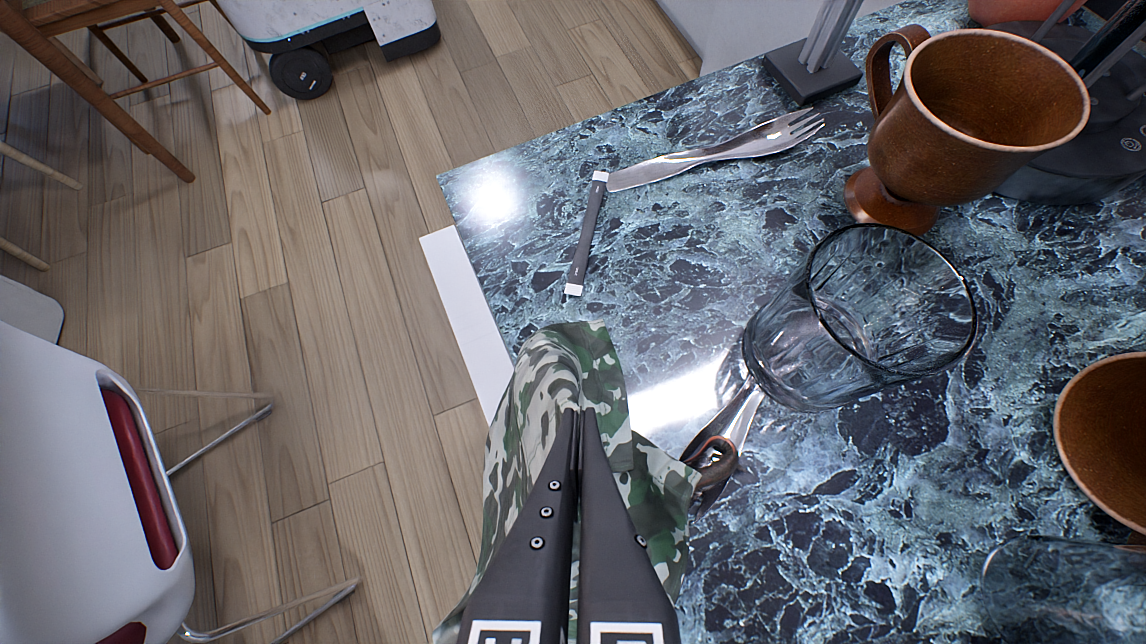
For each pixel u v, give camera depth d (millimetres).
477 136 1579
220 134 1640
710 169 391
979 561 271
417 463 1165
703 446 289
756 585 272
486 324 349
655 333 336
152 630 643
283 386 1262
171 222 1498
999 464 291
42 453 586
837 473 293
